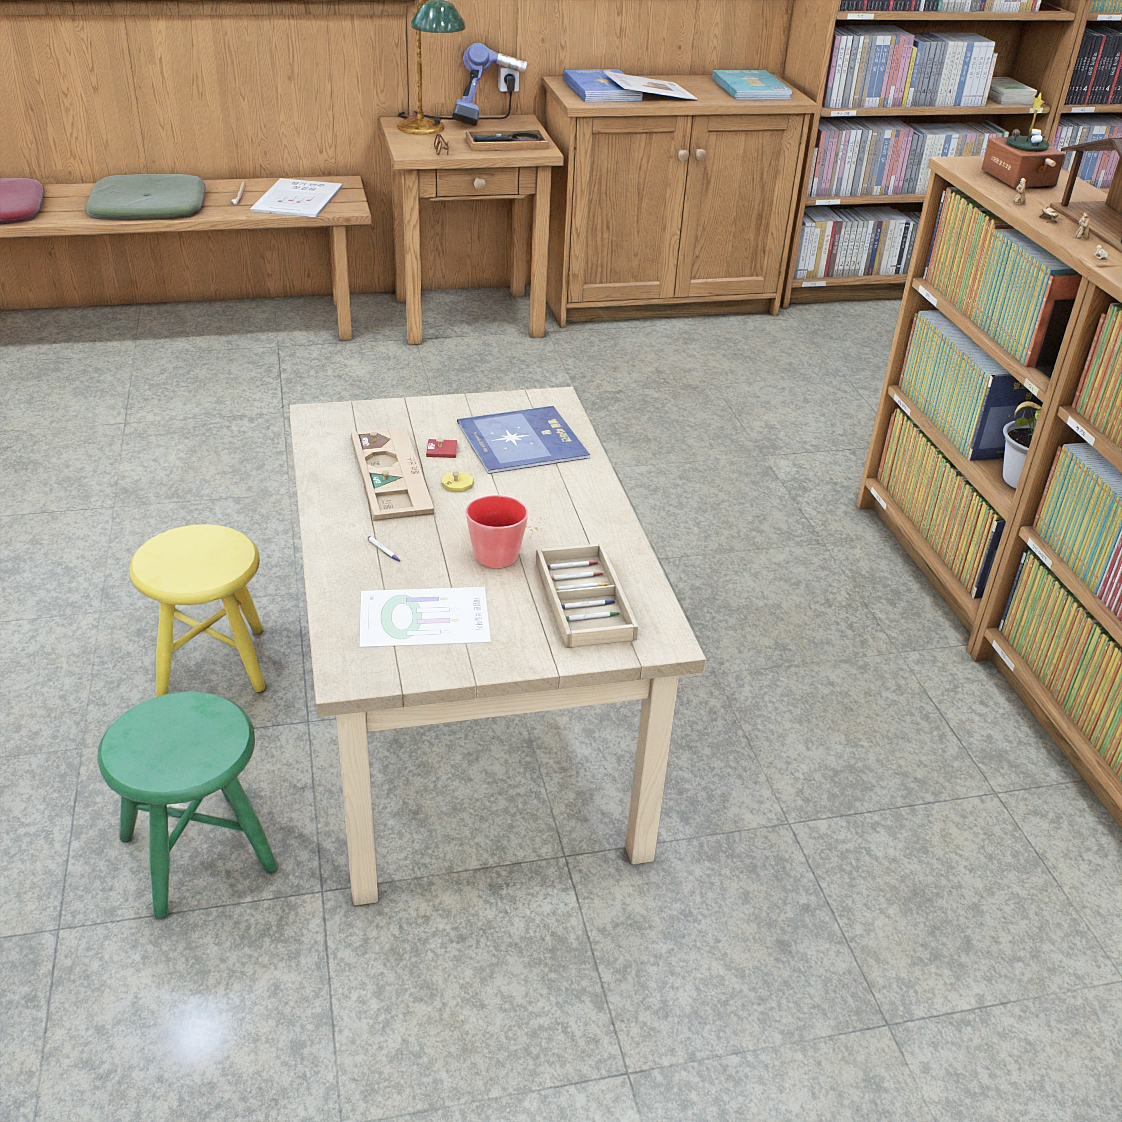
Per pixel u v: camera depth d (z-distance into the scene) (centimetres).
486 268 437.3
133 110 380.5
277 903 215.3
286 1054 191.7
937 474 293.3
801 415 372.7
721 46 409.5
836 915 218.8
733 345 411.1
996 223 260.5
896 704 266.2
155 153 389.4
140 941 207.5
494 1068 191.4
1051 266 243.9
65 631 273.3
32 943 206.1
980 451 277.8
